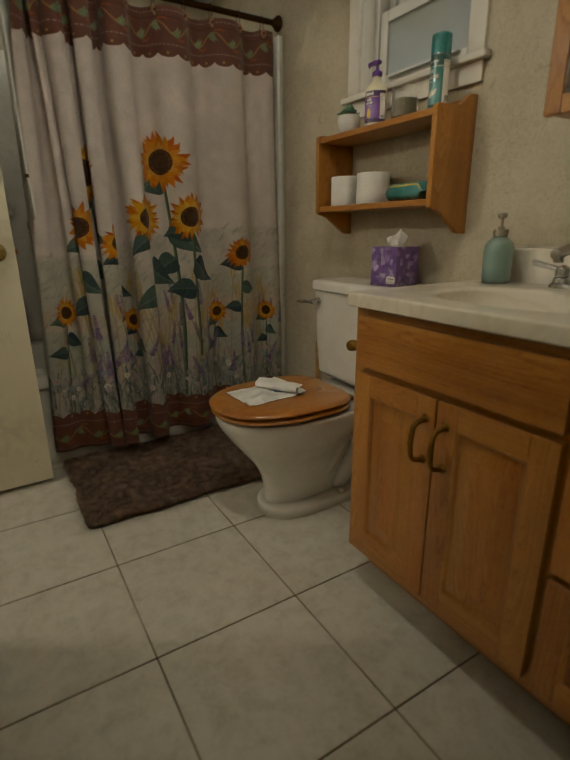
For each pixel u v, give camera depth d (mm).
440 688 1059
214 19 1976
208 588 1362
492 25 1324
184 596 1333
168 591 1353
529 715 998
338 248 2049
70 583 1387
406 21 1653
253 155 2248
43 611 1286
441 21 1539
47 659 1141
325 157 1818
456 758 919
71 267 1904
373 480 1229
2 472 1849
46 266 1865
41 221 1823
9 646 1178
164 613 1275
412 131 1582
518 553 887
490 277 1312
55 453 2092
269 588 1360
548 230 1285
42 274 1864
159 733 970
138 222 1956
